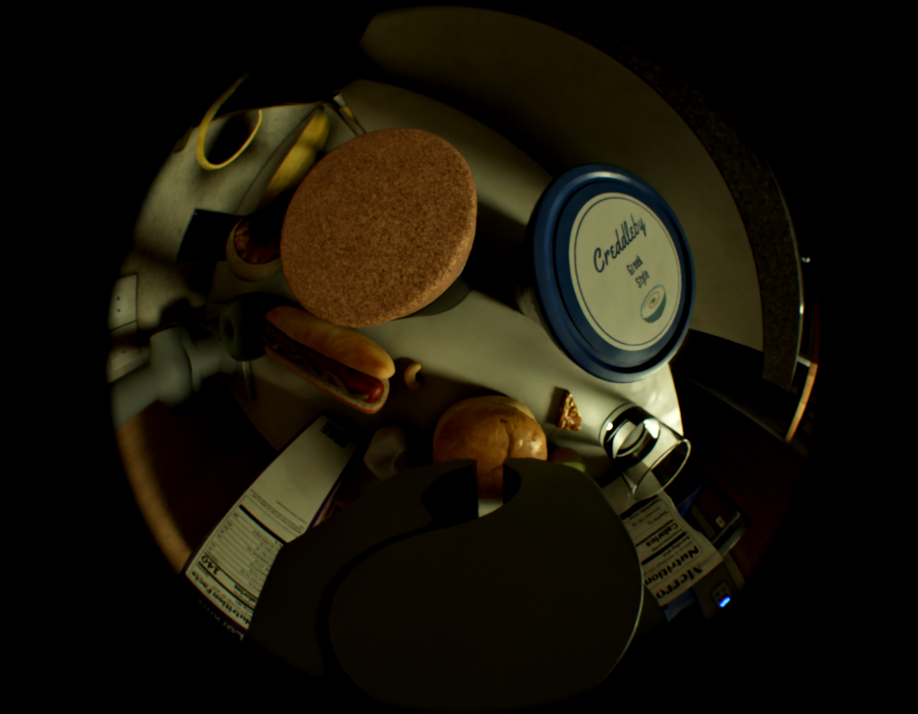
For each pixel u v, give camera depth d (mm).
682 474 811
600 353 71
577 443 215
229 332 120
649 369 70
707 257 72
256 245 106
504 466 84
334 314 56
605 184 50
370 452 164
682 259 56
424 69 65
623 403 200
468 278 100
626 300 64
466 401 185
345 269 52
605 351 70
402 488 54
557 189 52
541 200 54
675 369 959
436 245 51
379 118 108
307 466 135
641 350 69
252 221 96
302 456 139
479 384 194
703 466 686
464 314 176
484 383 194
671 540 91
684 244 52
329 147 116
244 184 106
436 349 185
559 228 58
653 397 198
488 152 129
